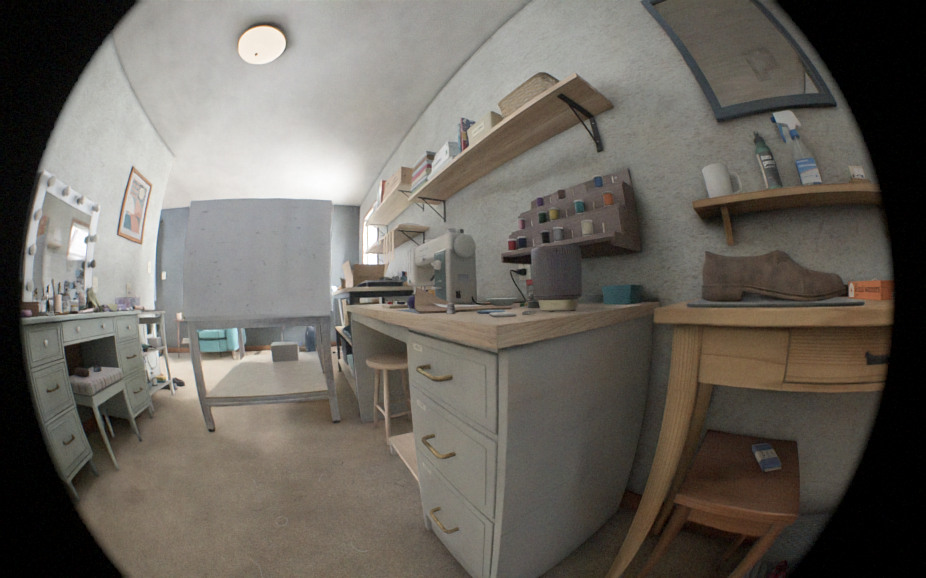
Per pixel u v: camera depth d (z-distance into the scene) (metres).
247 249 1.205
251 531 0.472
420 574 0.465
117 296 0.893
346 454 1.128
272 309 1.287
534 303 0.623
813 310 0.100
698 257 0.518
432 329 0.468
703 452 0.329
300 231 1.369
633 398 0.571
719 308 0.225
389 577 0.442
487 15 0.958
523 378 0.359
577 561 0.453
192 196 2.526
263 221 1.252
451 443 0.479
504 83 1.117
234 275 1.161
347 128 2.113
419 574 0.465
